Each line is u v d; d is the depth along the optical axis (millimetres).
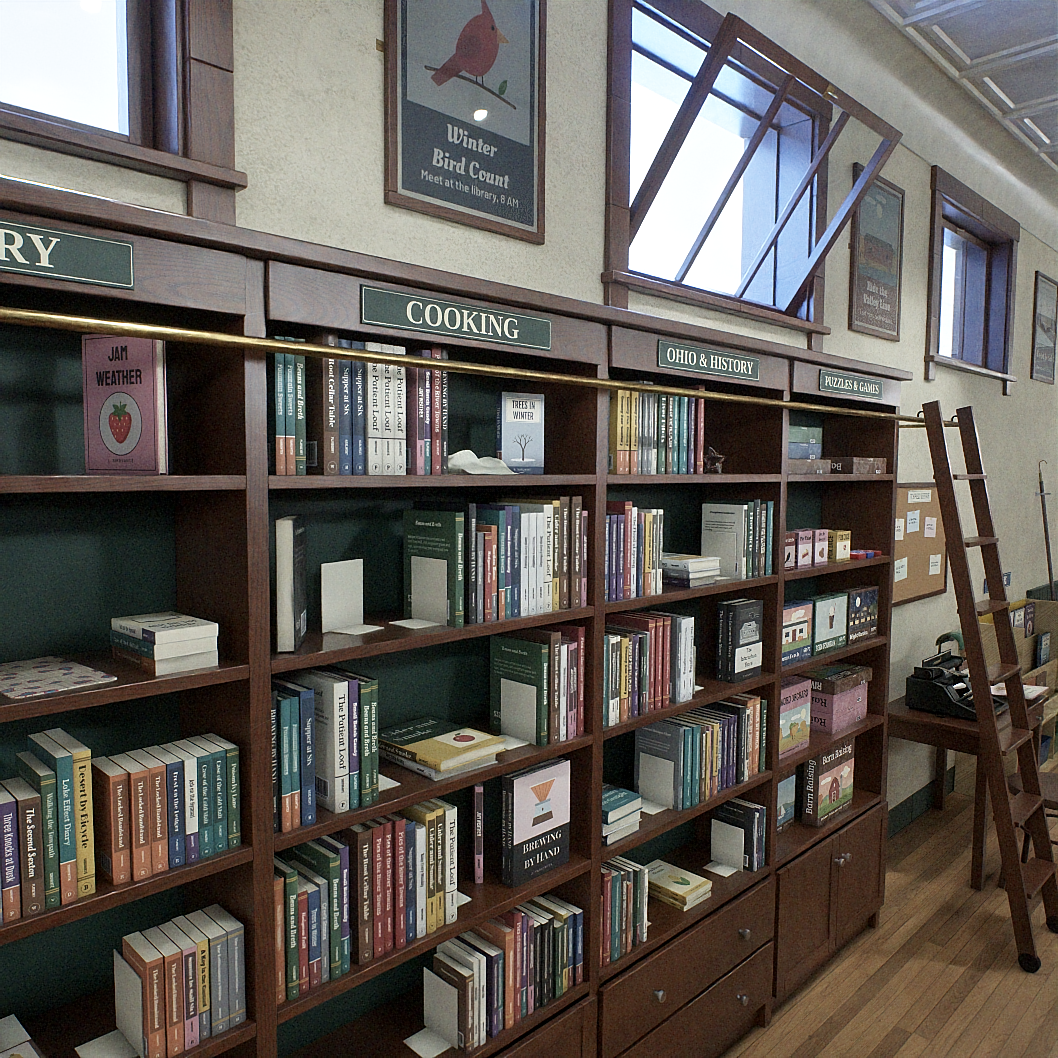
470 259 2130
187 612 1611
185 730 1643
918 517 4272
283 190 1764
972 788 4841
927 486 4312
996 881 3840
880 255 3784
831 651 3071
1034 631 5665
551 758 2104
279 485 1463
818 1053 2701
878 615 3370
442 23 2009
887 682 3378
